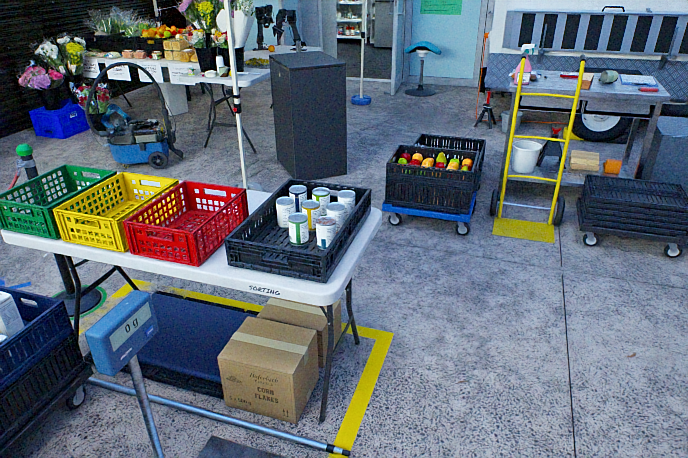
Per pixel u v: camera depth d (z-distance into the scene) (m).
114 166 4.770
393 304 2.873
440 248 3.398
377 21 9.844
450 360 2.479
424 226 3.668
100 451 2.055
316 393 2.307
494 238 3.504
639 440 2.066
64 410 2.241
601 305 2.840
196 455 2.033
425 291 2.977
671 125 3.661
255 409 2.196
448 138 4.511
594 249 3.361
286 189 2.251
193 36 4.637
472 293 2.954
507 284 3.028
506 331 2.660
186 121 5.990
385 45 10.006
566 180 3.805
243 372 2.103
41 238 2.084
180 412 2.223
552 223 3.681
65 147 5.251
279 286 1.768
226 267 1.876
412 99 6.714
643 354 2.498
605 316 2.756
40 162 4.887
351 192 2.152
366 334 2.653
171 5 8.109
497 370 2.417
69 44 5.311
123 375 2.421
